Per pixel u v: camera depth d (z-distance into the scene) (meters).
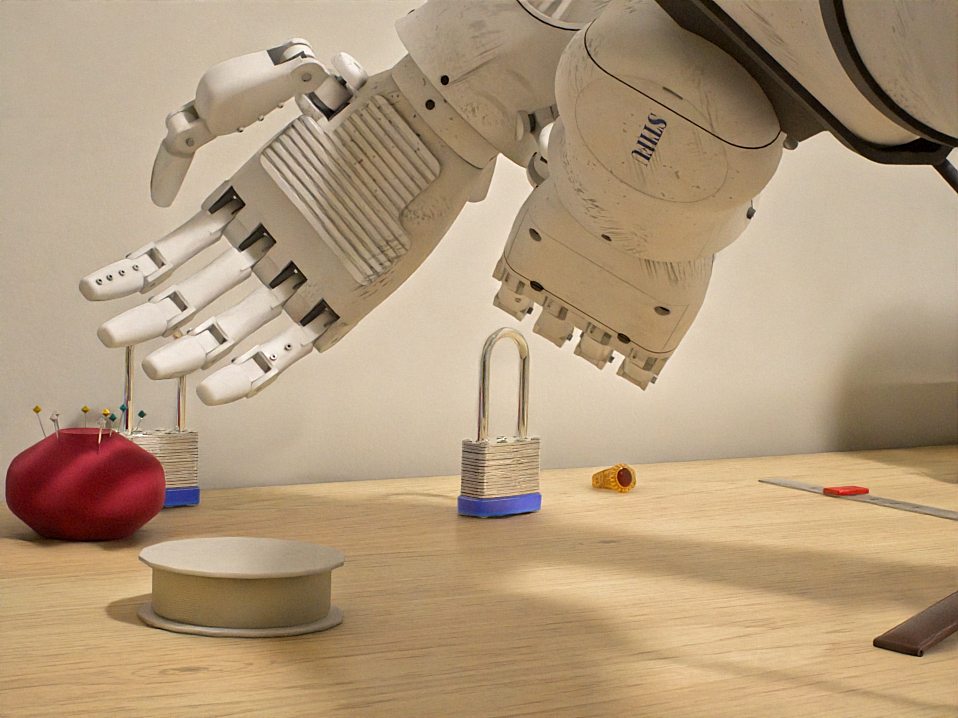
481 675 0.654
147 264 0.841
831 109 0.608
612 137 0.676
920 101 0.462
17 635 0.687
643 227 0.712
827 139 1.250
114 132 0.992
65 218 0.982
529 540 0.912
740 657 0.691
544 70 0.783
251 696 0.617
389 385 1.090
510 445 0.975
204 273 0.846
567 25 0.771
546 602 0.775
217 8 1.017
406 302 1.092
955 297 1.323
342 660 0.669
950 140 0.493
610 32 0.650
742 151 0.651
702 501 1.045
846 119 0.604
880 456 1.252
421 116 0.811
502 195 1.121
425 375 1.102
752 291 1.226
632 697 0.631
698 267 0.777
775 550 0.905
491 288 1.122
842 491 1.070
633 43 0.644
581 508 1.009
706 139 0.653
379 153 0.827
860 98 0.567
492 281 1.122
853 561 0.882
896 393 1.300
